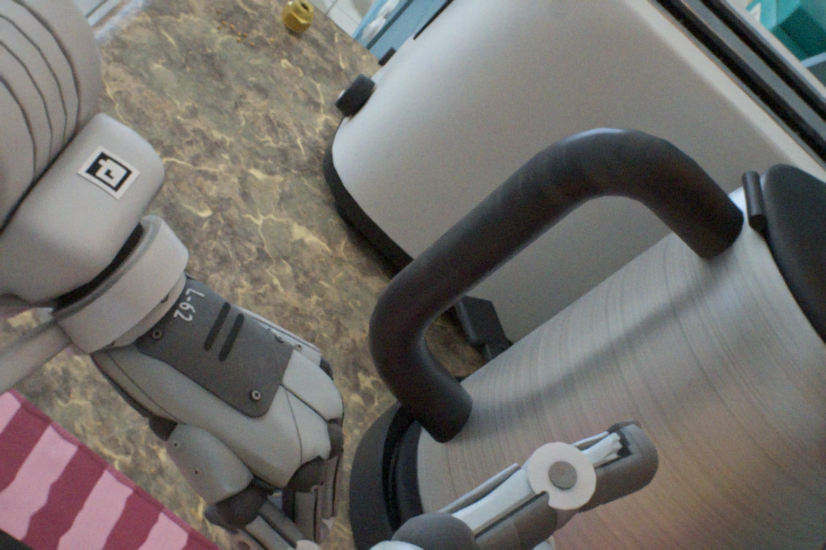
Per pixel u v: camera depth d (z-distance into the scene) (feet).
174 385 1.134
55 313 1.128
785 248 1.494
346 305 2.138
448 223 2.178
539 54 2.010
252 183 2.171
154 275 1.120
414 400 1.756
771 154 2.014
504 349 2.116
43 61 1.046
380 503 1.794
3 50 1.014
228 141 2.197
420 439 1.864
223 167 2.146
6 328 1.641
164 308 1.143
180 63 2.242
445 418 1.773
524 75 2.030
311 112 2.418
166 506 1.642
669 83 1.984
